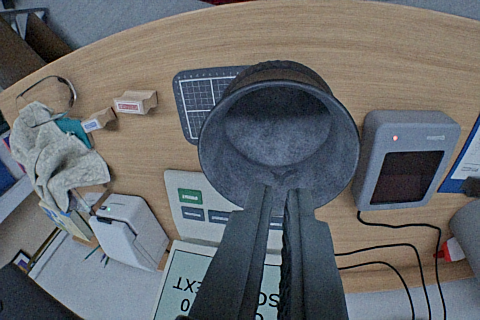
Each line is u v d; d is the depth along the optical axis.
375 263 0.466
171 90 0.303
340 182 0.185
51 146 0.379
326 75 0.245
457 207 0.311
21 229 1.300
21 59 0.816
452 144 0.200
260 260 0.052
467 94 0.194
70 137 0.371
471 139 0.224
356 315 0.434
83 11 1.008
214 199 0.384
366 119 0.256
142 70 0.291
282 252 0.071
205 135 0.182
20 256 1.164
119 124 0.364
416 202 0.271
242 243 0.057
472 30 0.146
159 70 0.286
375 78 0.229
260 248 0.056
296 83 0.136
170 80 0.293
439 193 0.304
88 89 0.329
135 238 0.438
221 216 0.392
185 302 0.329
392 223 0.376
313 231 0.062
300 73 0.194
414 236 0.389
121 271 0.642
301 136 0.282
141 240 0.455
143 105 0.277
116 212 0.438
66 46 1.018
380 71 0.222
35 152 0.390
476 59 0.163
